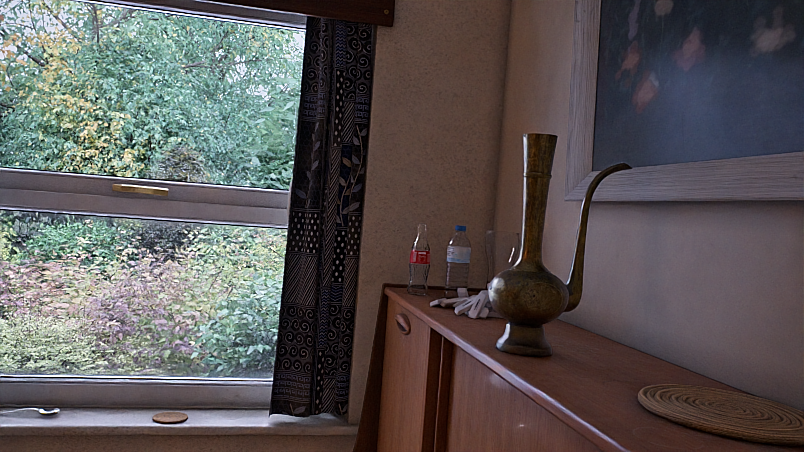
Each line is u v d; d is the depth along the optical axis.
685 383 0.918
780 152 0.884
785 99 0.879
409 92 1.898
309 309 1.871
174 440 1.806
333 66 1.864
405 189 1.906
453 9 1.915
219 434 1.798
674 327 1.100
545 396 0.802
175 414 1.853
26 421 1.739
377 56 1.877
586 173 1.379
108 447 1.774
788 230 0.883
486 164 1.950
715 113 1.010
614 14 1.309
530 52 1.780
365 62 1.882
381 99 1.883
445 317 1.345
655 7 1.175
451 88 1.922
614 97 1.296
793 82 0.868
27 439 1.735
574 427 0.725
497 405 1.084
